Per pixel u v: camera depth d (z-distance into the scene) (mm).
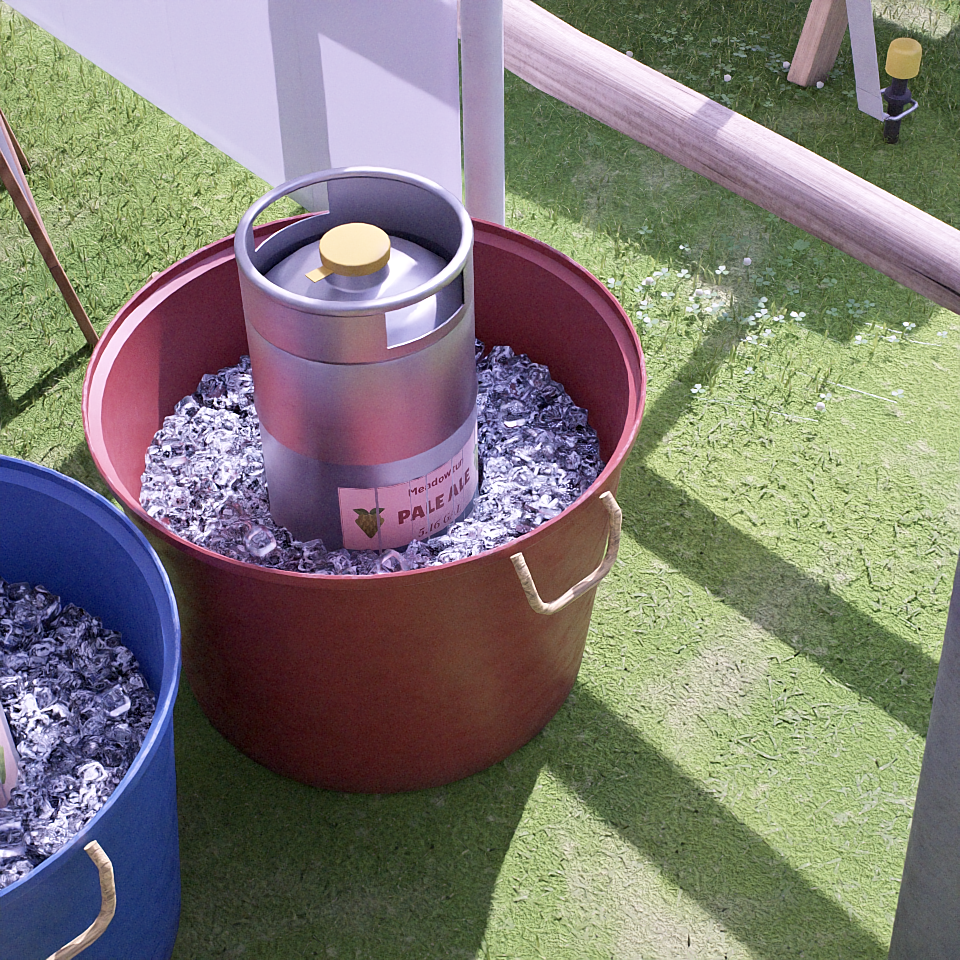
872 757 2037
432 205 1845
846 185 2199
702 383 2503
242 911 1902
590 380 2043
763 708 2090
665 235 2733
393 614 1741
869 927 1879
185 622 1886
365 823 1982
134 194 2848
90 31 3016
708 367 2527
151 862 1677
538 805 1996
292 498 1897
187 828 1980
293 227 1868
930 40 3144
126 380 1971
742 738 2059
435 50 2288
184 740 2068
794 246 2693
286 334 1724
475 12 2075
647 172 2870
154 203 2831
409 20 2299
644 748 2051
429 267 1816
